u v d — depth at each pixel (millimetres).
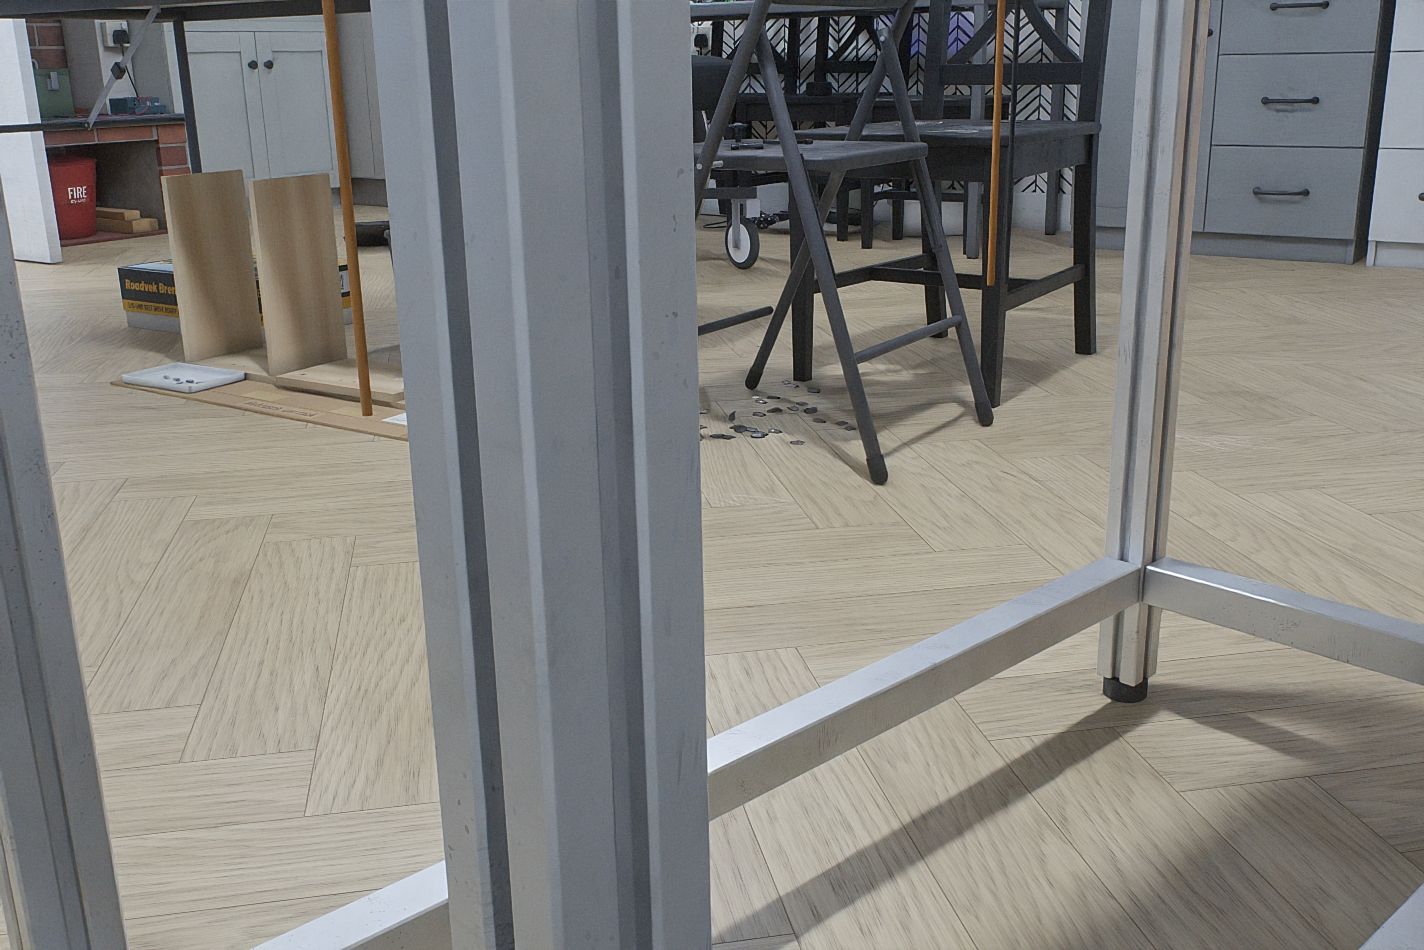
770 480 1951
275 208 2514
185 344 2703
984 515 1785
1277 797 1101
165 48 4964
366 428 2251
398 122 235
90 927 613
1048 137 2309
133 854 1055
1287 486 1876
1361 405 2288
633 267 236
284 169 5469
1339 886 983
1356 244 3743
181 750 1214
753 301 3376
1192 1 1085
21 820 582
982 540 1694
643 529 250
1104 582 1181
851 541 1700
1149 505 1201
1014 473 1959
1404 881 988
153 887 1012
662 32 229
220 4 3185
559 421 231
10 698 569
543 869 253
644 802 267
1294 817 1072
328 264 2633
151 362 2820
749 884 1000
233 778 1165
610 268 240
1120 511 1220
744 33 1824
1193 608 1189
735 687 1313
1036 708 1259
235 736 1238
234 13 3164
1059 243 4274
